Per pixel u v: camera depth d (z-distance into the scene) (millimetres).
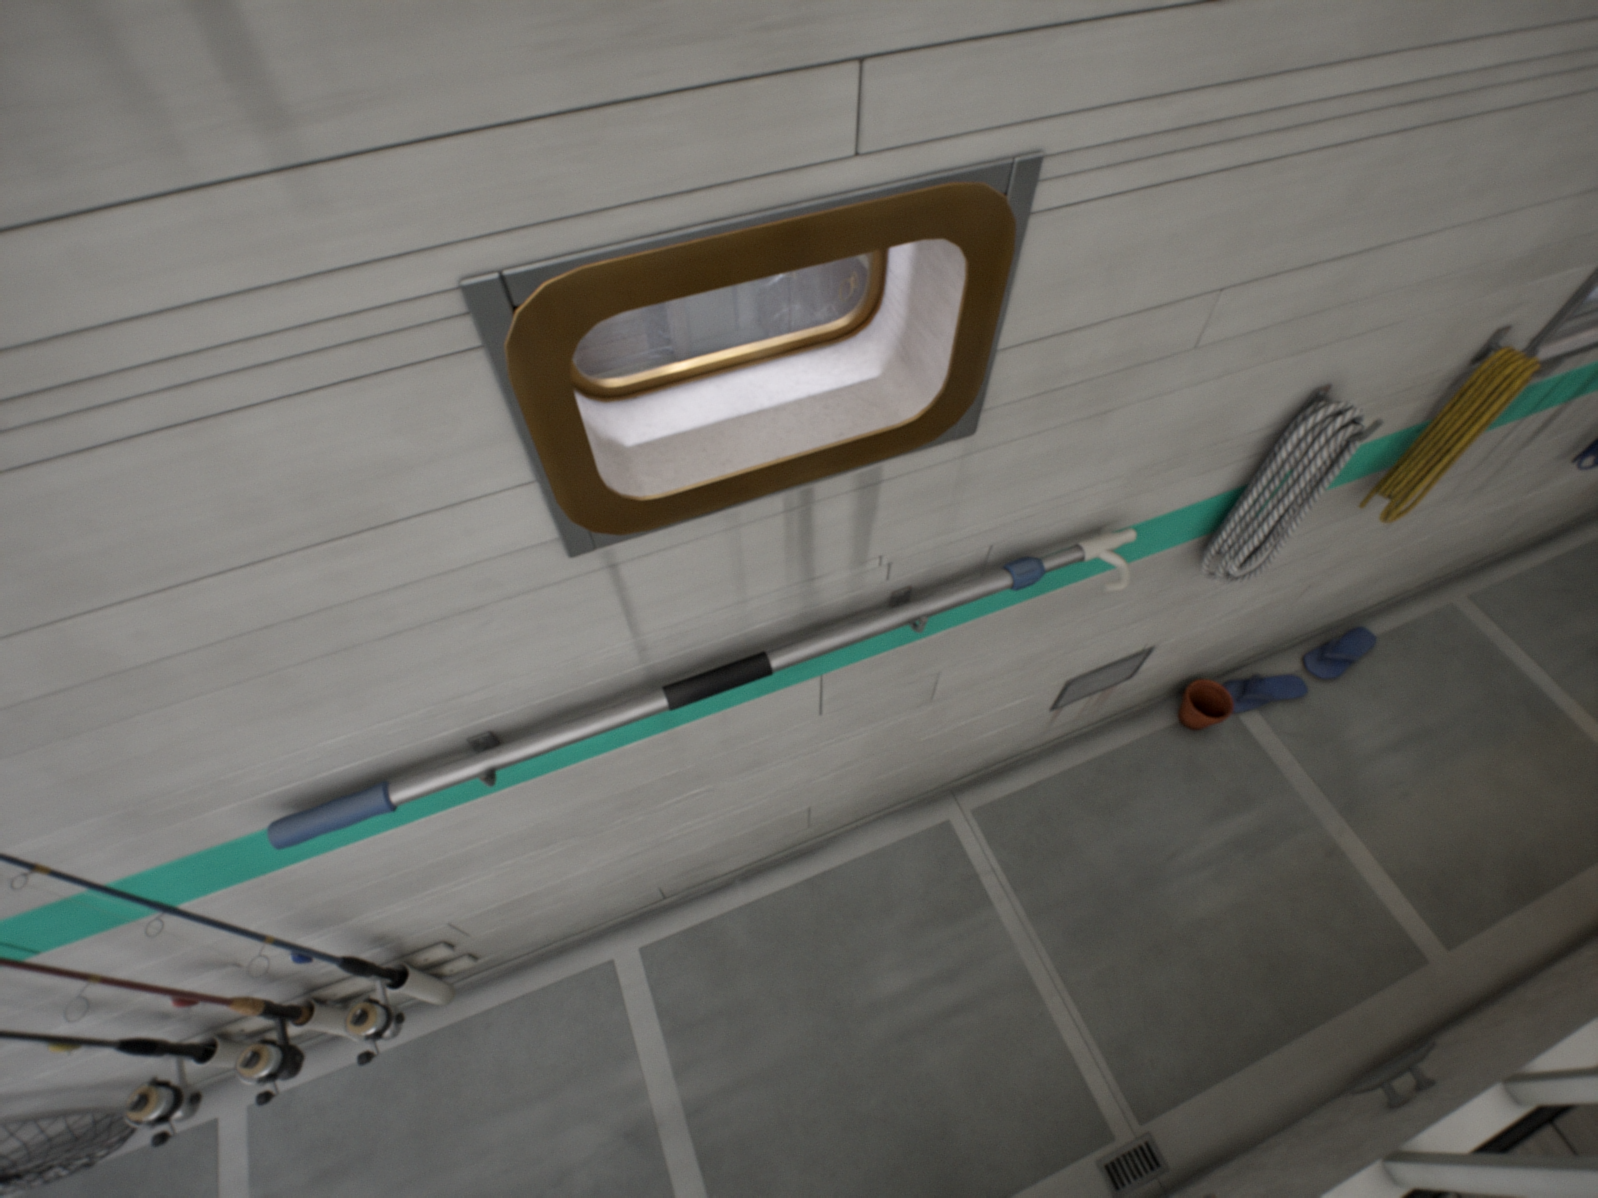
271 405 532
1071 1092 1593
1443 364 1176
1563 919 1768
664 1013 1686
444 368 560
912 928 1782
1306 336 965
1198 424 1033
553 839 1283
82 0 344
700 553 842
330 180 441
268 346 500
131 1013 1196
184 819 858
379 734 878
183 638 659
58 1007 1089
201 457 540
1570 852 1855
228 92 392
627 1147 1546
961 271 681
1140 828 1908
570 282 540
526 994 1708
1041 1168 1520
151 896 955
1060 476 1001
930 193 594
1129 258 739
